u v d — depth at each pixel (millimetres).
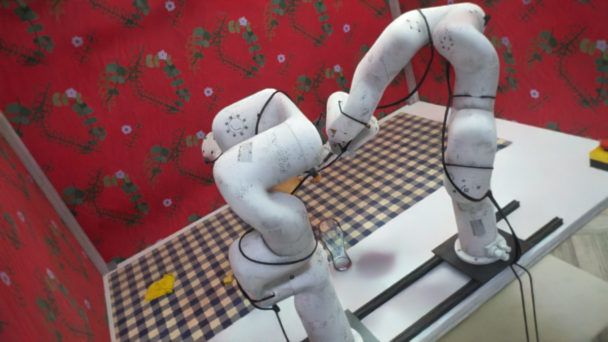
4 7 1330
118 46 1500
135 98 1572
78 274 1376
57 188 1537
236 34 1673
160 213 1733
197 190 1777
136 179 1653
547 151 1457
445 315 1031
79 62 1461
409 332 998
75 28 1429
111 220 1653
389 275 1199
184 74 1626
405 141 1830
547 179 1335
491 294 1092
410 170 1624
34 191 1398
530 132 1589
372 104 1028
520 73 1553
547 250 1155
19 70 1391
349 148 1186
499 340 1590
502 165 1470
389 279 1186
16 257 983
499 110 1722
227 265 1475
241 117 729
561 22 1334
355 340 1006
